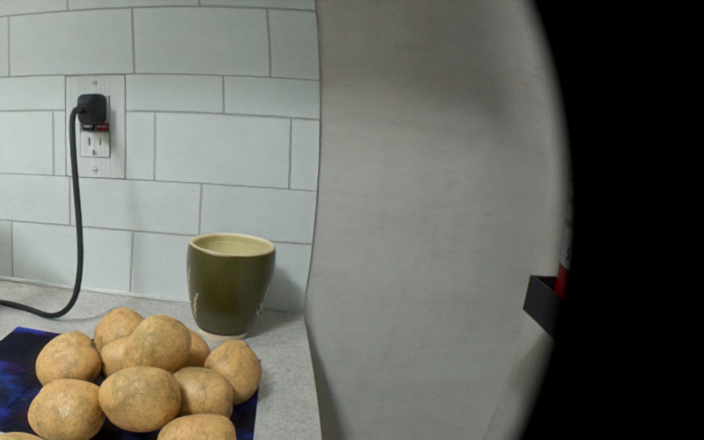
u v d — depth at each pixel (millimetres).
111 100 548
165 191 540
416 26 381
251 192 498
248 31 469
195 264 438
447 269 402
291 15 444
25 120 597
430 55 379
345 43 426
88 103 518
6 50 592
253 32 467
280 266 495
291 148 471
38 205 608
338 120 445
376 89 419
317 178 463
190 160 522
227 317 425
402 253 429
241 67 480
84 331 485
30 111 592
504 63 327
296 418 301
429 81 385
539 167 319
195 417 263
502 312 363
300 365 375
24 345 457
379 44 407
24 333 483
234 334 435
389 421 450
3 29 589
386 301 444
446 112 381
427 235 412
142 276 566
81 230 486
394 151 420
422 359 425
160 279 558
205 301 434
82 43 551
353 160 444
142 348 308
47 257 614
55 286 612
